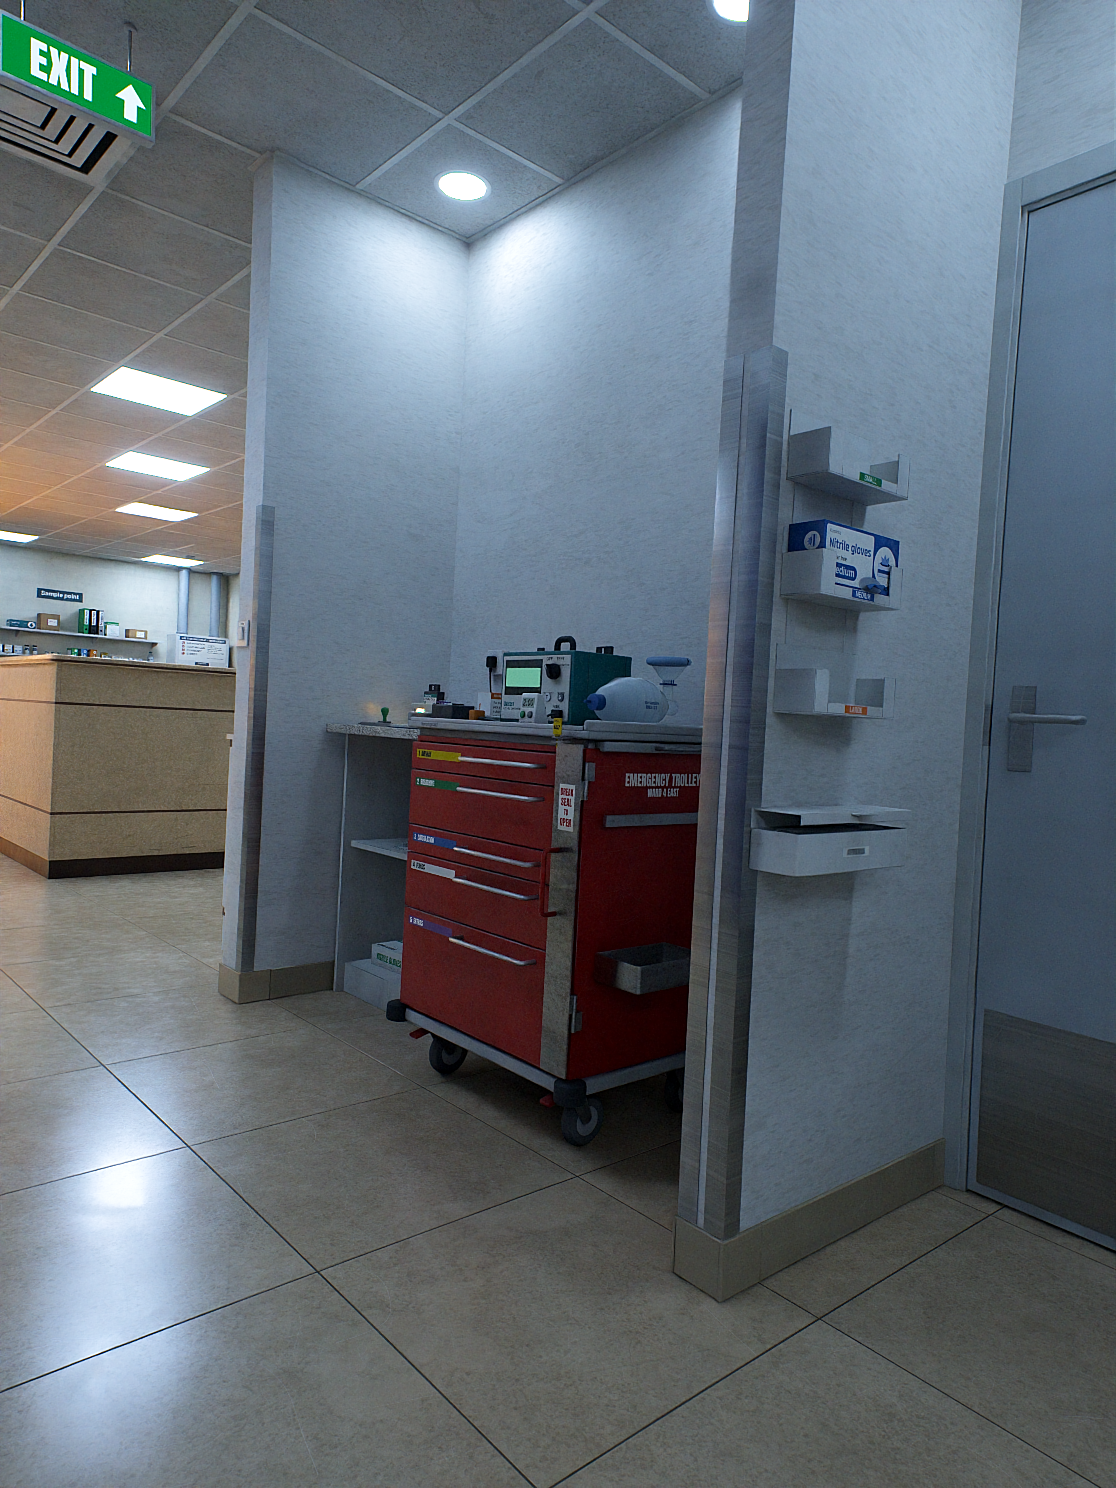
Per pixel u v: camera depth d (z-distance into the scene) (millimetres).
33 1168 2034
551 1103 2166
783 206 1646
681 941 2349
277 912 3256
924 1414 1439
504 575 3418
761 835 1655
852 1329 1625
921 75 1892
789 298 1670
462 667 3595
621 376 3001
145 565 12596
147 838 5508
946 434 2032
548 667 2533
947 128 1963
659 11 2439
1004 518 2110
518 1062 2249
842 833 1682
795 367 1691
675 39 2530
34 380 5519
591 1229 1886
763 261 1667
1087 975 1962
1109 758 1941
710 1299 1682
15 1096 2389
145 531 10155
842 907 1872
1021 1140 2051
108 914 4420
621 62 2624
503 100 2804
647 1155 2218
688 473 2784
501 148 3027
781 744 1722
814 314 1718
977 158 2045
